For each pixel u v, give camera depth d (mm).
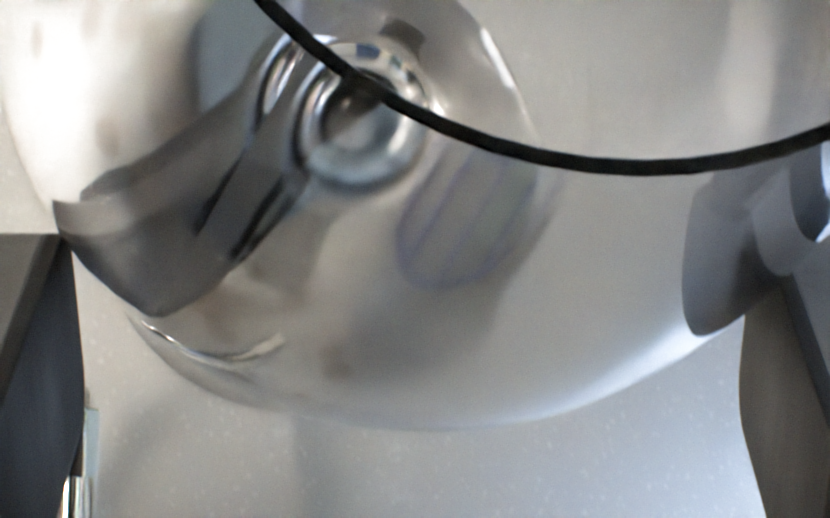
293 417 320
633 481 328
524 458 325
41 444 163
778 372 165
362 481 321
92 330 316
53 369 169
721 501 330
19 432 154
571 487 326
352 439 321
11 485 151
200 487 316
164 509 315
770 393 169
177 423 317
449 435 324
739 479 331
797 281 166
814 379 152
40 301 163
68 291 176
